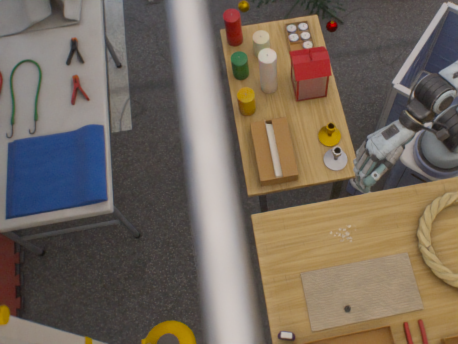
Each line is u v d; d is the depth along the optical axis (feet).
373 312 4.917
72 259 7.965
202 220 0.988
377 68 9.418
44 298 7.719
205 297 0.942
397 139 4.278
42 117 6.272
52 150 6.059
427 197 5.417
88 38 6.762
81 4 6.999
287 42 6.689
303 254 5.167
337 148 5.807
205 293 0.942
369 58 9.510
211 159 1.034
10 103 6.355
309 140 6.097
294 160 5.811
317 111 6.260
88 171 5.862
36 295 7.738
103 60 6.641
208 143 1.048
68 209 5.781
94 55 6.650
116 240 8.088
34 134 6.175
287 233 5.258
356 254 5.166
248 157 6.006
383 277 5.055
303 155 6.015
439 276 4.983
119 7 10.017
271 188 5.845
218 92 1.132
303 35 6.672
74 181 5.888
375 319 4.905
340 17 9.908
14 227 5.719
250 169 5.943
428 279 5.061
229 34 6.454
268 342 7.453
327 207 5.373
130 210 8.294
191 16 1.185
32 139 6.118
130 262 7.943
